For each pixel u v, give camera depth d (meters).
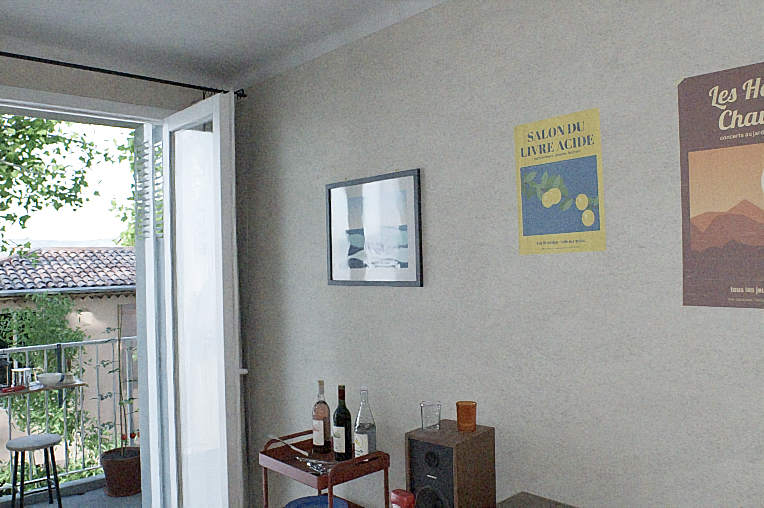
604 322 1.759
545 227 1.901
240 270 3.178
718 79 1.523
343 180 2.633
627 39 1.700
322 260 2.746
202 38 2.670
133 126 4.315
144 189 3.278
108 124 4.227
